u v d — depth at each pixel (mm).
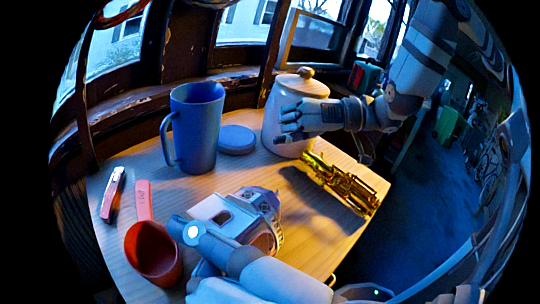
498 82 198
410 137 1843
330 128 352
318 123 338
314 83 452
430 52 194
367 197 385
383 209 1649
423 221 1620
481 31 113
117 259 187
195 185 364
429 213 1729
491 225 290
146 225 219
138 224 208
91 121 260
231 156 453
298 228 350
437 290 413
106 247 189
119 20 131
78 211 294
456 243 1428
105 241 196
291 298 55
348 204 422
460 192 2241
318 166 430
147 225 219
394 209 1676
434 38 174
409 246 1361
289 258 300
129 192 296
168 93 423
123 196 283
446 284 385
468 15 102
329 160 529
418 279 1100
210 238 83
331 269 297
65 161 205
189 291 60
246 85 620
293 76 461
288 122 359
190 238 84
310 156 452
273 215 256
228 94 636
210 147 365
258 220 236
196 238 84
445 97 8426
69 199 245
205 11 401
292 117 341
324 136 1198
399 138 2406
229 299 55
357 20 981
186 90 354
